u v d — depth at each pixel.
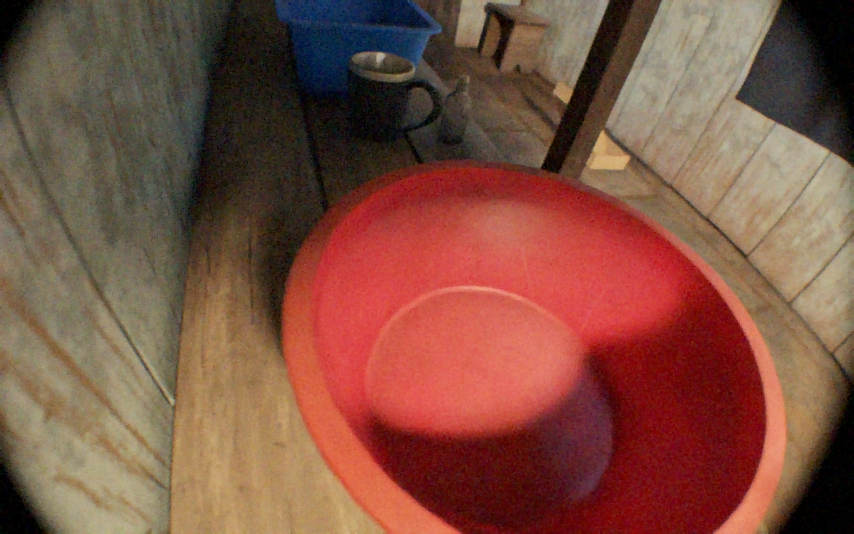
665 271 0.320
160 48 0.344
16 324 0.124
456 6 1.650
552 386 0.337
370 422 0.289
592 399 0.333
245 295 0.358
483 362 0.344
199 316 0.335
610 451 0.301
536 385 0.335
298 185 0.485
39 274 0.143
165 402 0.283
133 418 0.220
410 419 0.298
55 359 0.148
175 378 0.317
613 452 0.300
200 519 0.230
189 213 0.435
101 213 0.209
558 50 1.921
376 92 0.527
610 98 0.495
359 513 0.249
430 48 1.710
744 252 1.182
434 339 0.353
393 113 0.557
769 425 0.200
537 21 1.844
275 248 0.405
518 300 0.401
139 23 0.282
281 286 0.372
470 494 0.266
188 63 0.471
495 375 0.336
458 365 0.338
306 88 0.650
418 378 0.324
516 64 2.014
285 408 0.291
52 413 0.139
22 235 0.133
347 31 0.577
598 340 0.362
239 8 1.001
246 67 0.719
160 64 0.343
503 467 0.282
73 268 0.172
